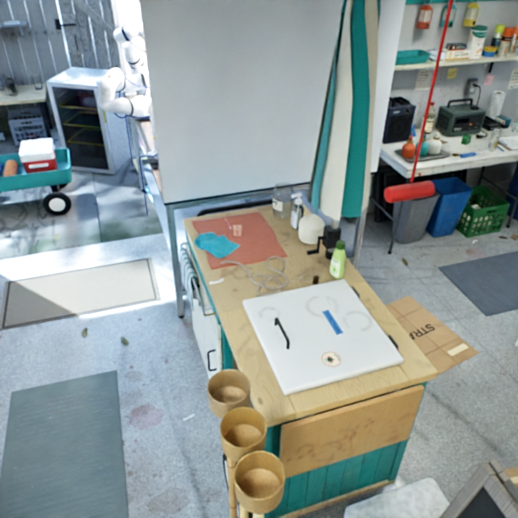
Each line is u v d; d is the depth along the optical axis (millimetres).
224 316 1827
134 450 2385
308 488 1858
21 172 4134
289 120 2575
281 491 1009
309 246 2204
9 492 2201
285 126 2587
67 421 2502
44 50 5206
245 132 2531
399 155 3428
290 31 2313
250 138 2560
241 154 2595
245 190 2730
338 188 1826
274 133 2589
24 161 3856
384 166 3943
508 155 3496
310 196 2000
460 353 2930
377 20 1547
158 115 2332
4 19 4937
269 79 2412
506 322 3162
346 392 1557
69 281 3402
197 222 2345
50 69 5326
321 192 1882
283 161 2705
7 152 5070
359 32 1548
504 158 3501
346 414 1549
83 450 2374
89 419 2514
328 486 1903
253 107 2468
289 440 1526
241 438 1168
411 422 1722
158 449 2392
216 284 1976
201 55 2241
